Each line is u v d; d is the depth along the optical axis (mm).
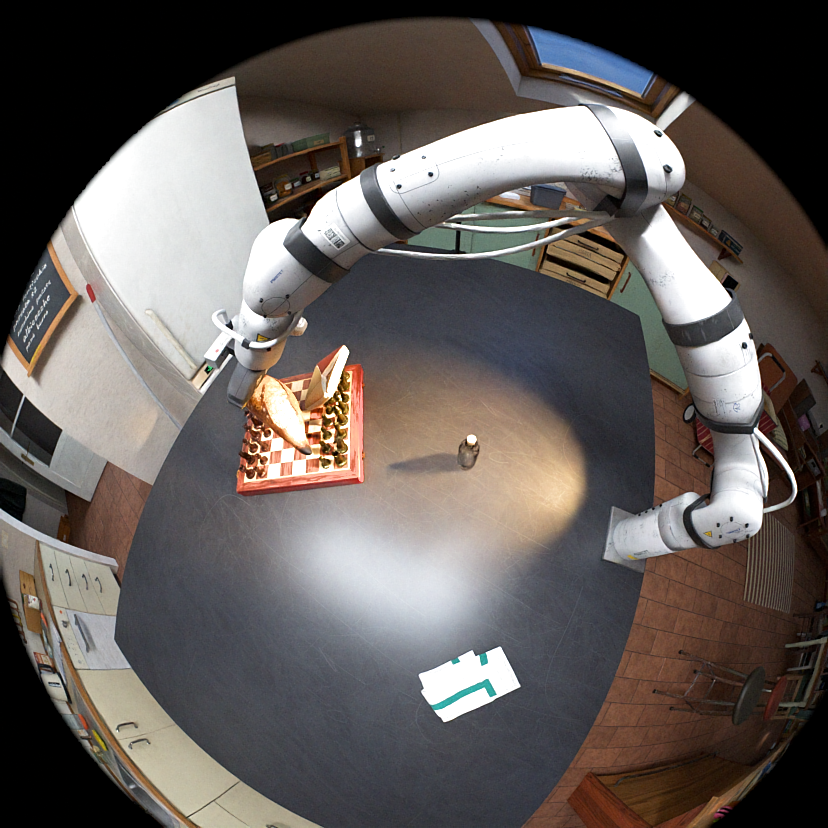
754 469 198
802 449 956
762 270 556
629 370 686
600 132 56
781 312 633
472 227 213
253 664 397
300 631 435
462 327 722
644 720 817
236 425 604
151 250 295
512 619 452
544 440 588
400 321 731
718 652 898
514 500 537
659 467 1399
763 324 870
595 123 51
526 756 332
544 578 479
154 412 965
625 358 705
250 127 377
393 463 565
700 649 940
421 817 260
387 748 346
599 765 730
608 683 386
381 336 707
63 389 331
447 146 96
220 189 356
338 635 437
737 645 876
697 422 1378
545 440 588
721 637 937
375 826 236
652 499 535
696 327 139
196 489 536
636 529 421
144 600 410
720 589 1072
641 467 566
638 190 81
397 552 499
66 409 379
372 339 703
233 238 541
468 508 531
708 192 438
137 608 395
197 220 372
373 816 254
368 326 725
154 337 469
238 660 396
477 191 121
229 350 318
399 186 120
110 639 511
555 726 358
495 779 310
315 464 532
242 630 423
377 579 479
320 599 461
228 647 404
